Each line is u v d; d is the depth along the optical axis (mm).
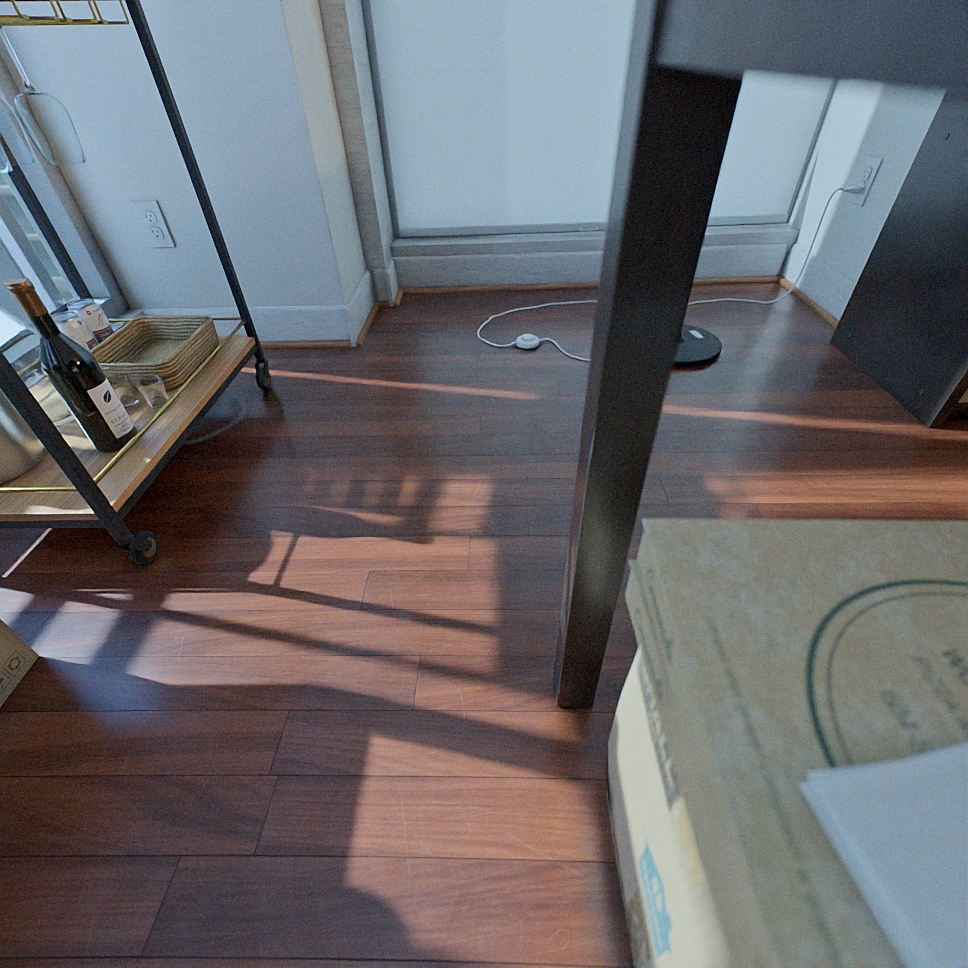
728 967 298
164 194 1362
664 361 361
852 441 1134
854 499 996
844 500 995
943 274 1122
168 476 1129
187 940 539
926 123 1278
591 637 590
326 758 666
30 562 949
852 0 115
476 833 598
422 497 1045
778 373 1371
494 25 1517
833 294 1590
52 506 845
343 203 1531
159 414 965
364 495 1057
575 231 1894
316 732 692
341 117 1504
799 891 227
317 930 540
